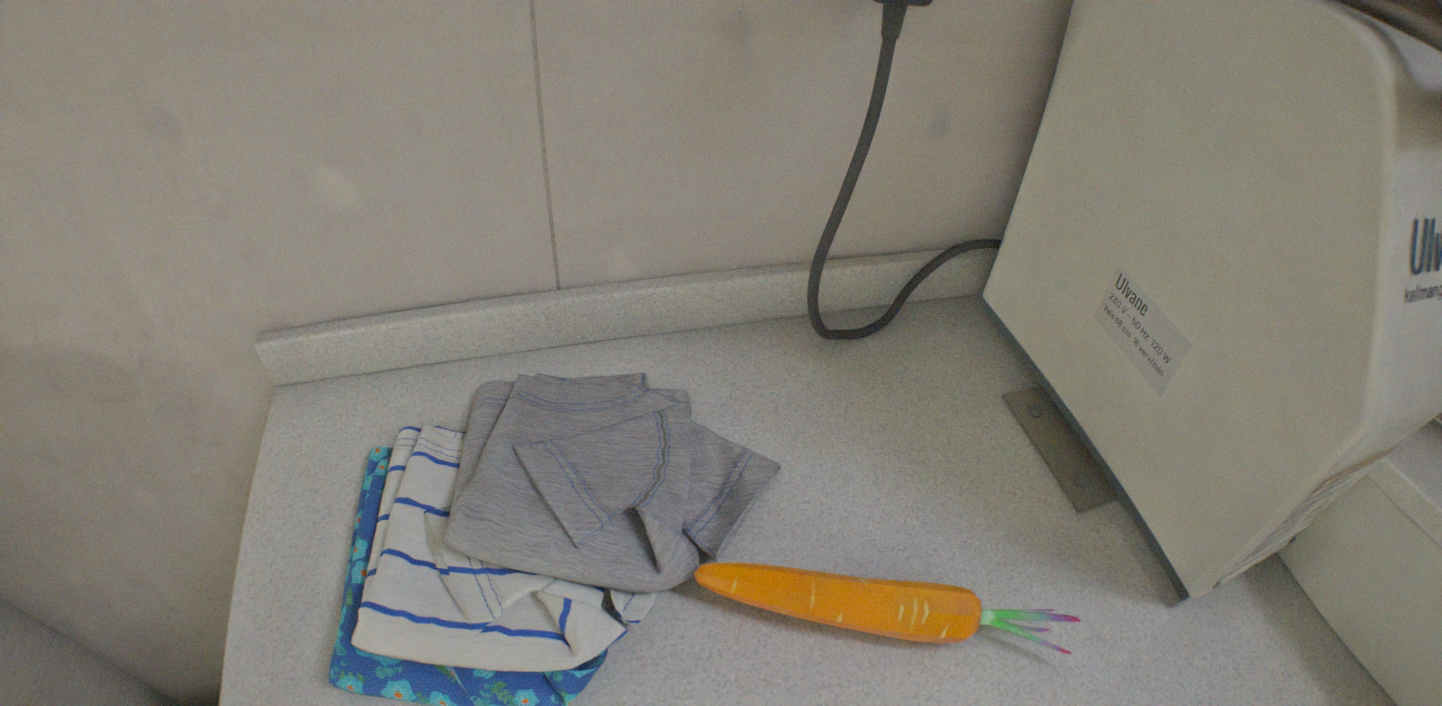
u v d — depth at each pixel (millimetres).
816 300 408
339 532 333
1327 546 293
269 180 326
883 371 444
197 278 350
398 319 402
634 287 433
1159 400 324
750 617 315
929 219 466
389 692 263
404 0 285
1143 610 312
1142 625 305
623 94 353
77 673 583
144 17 241
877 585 297
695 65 350
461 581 296
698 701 283
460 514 300
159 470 446
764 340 461
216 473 465
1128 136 316
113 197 295
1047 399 425
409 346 414
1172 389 313
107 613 566
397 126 330
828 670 295
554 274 424
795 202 430
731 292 449
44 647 546
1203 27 245
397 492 333
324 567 316
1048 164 389
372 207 358
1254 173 238
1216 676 277
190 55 263
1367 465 248
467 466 343
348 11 280
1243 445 265
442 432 376
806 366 444
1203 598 314
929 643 305
